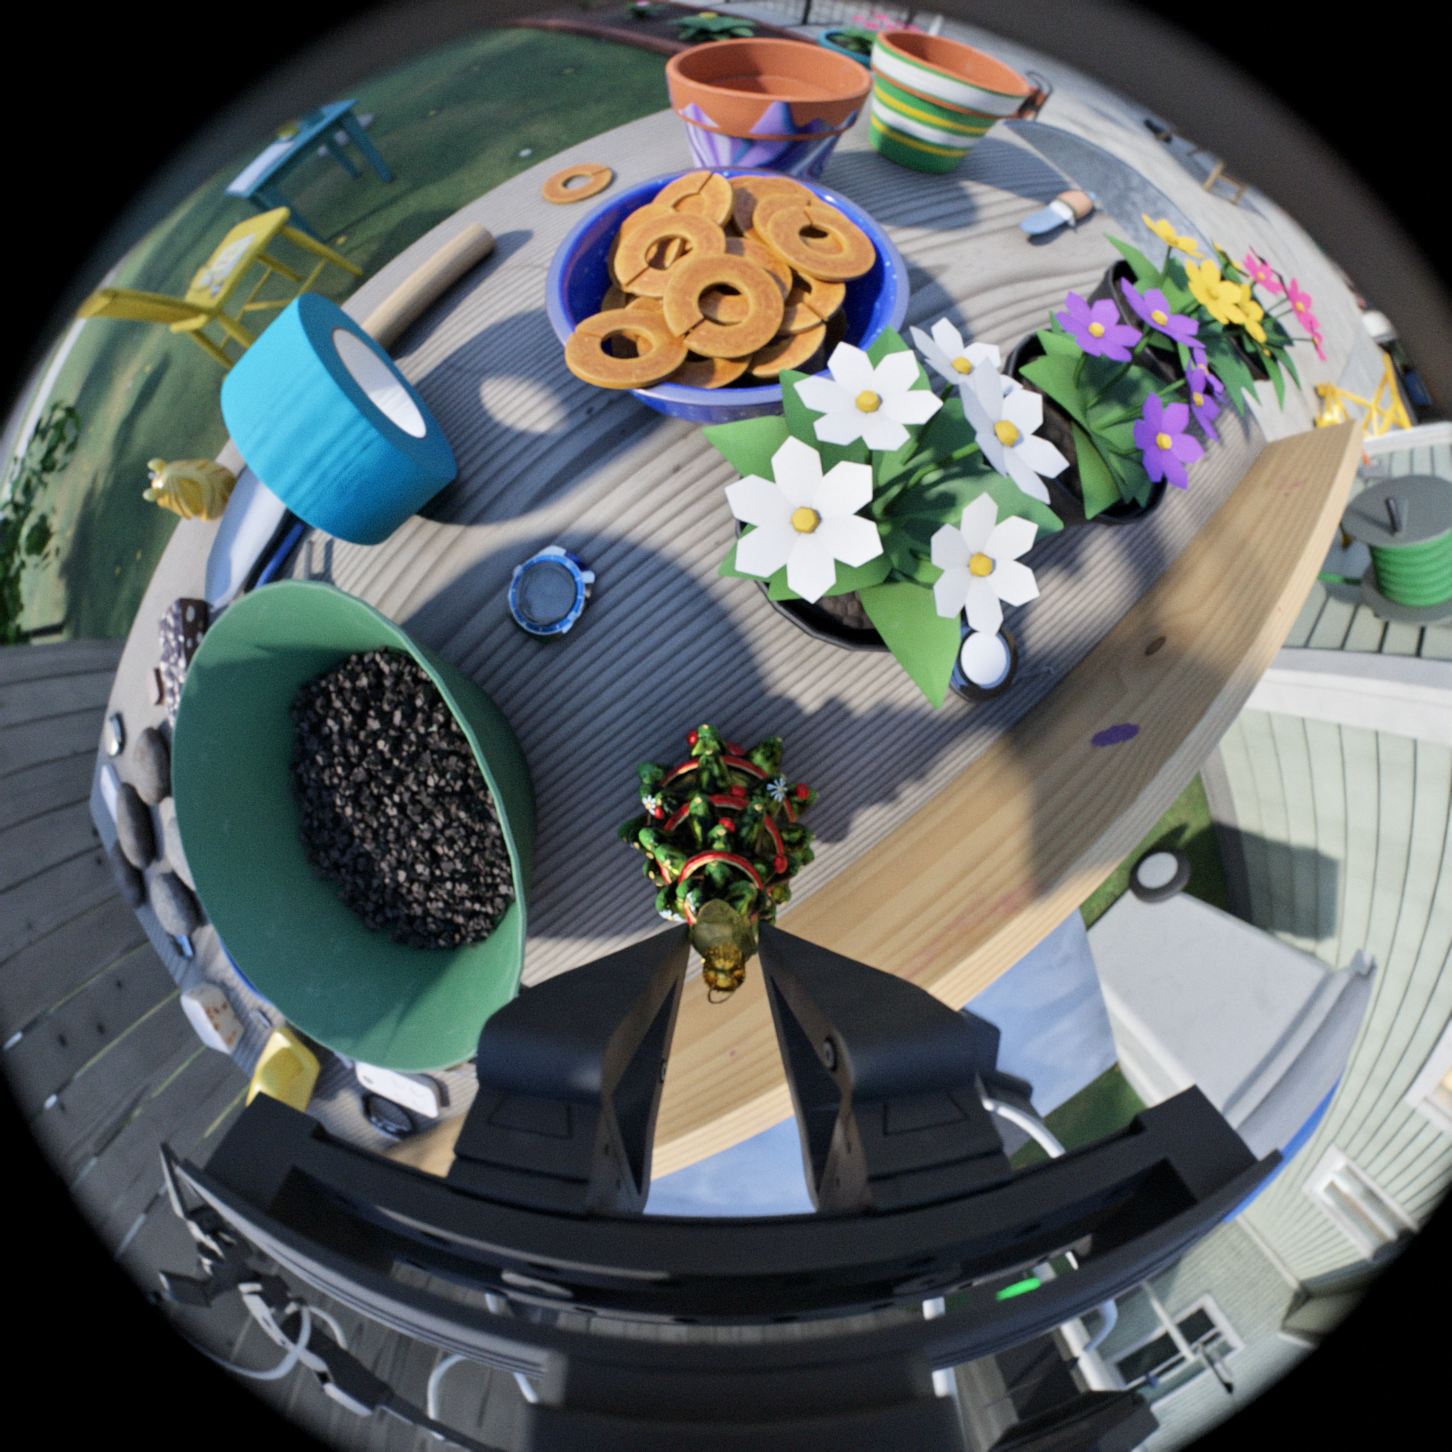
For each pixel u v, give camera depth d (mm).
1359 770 571
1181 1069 665
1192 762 154
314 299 106
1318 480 162
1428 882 361
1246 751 976
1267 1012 579
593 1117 54
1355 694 520
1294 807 844
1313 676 628
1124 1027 924
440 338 211
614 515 240
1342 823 671
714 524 244
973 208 215
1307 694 665
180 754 144
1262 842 1043
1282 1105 390
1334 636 621
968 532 112
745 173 149
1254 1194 485
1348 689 536
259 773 201
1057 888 155
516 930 200
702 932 125
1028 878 168
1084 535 258
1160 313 98
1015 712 270
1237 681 151
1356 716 534
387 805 231
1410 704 369
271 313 751
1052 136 313
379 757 220
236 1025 259
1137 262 137
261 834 202
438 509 230
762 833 172
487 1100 53
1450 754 278
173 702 196
